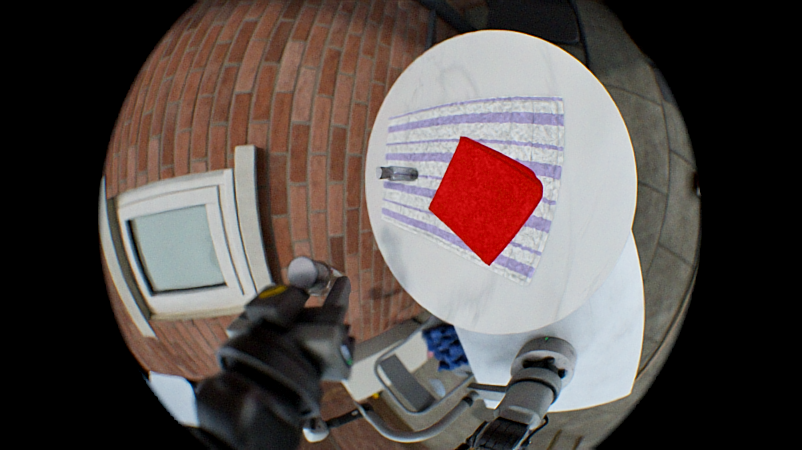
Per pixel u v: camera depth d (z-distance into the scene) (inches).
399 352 52.04
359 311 37.65
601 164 5.36
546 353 7.69
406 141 17.03
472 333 14.93
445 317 15.80
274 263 23.48
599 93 4.03
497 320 11.48
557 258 8.10
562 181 7.50
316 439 6.04
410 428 87.25
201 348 14.22
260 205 20.26
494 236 11.03
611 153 4.67
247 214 17.75
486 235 11.51
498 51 8.09
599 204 5.82
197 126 10.86
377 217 23.21
